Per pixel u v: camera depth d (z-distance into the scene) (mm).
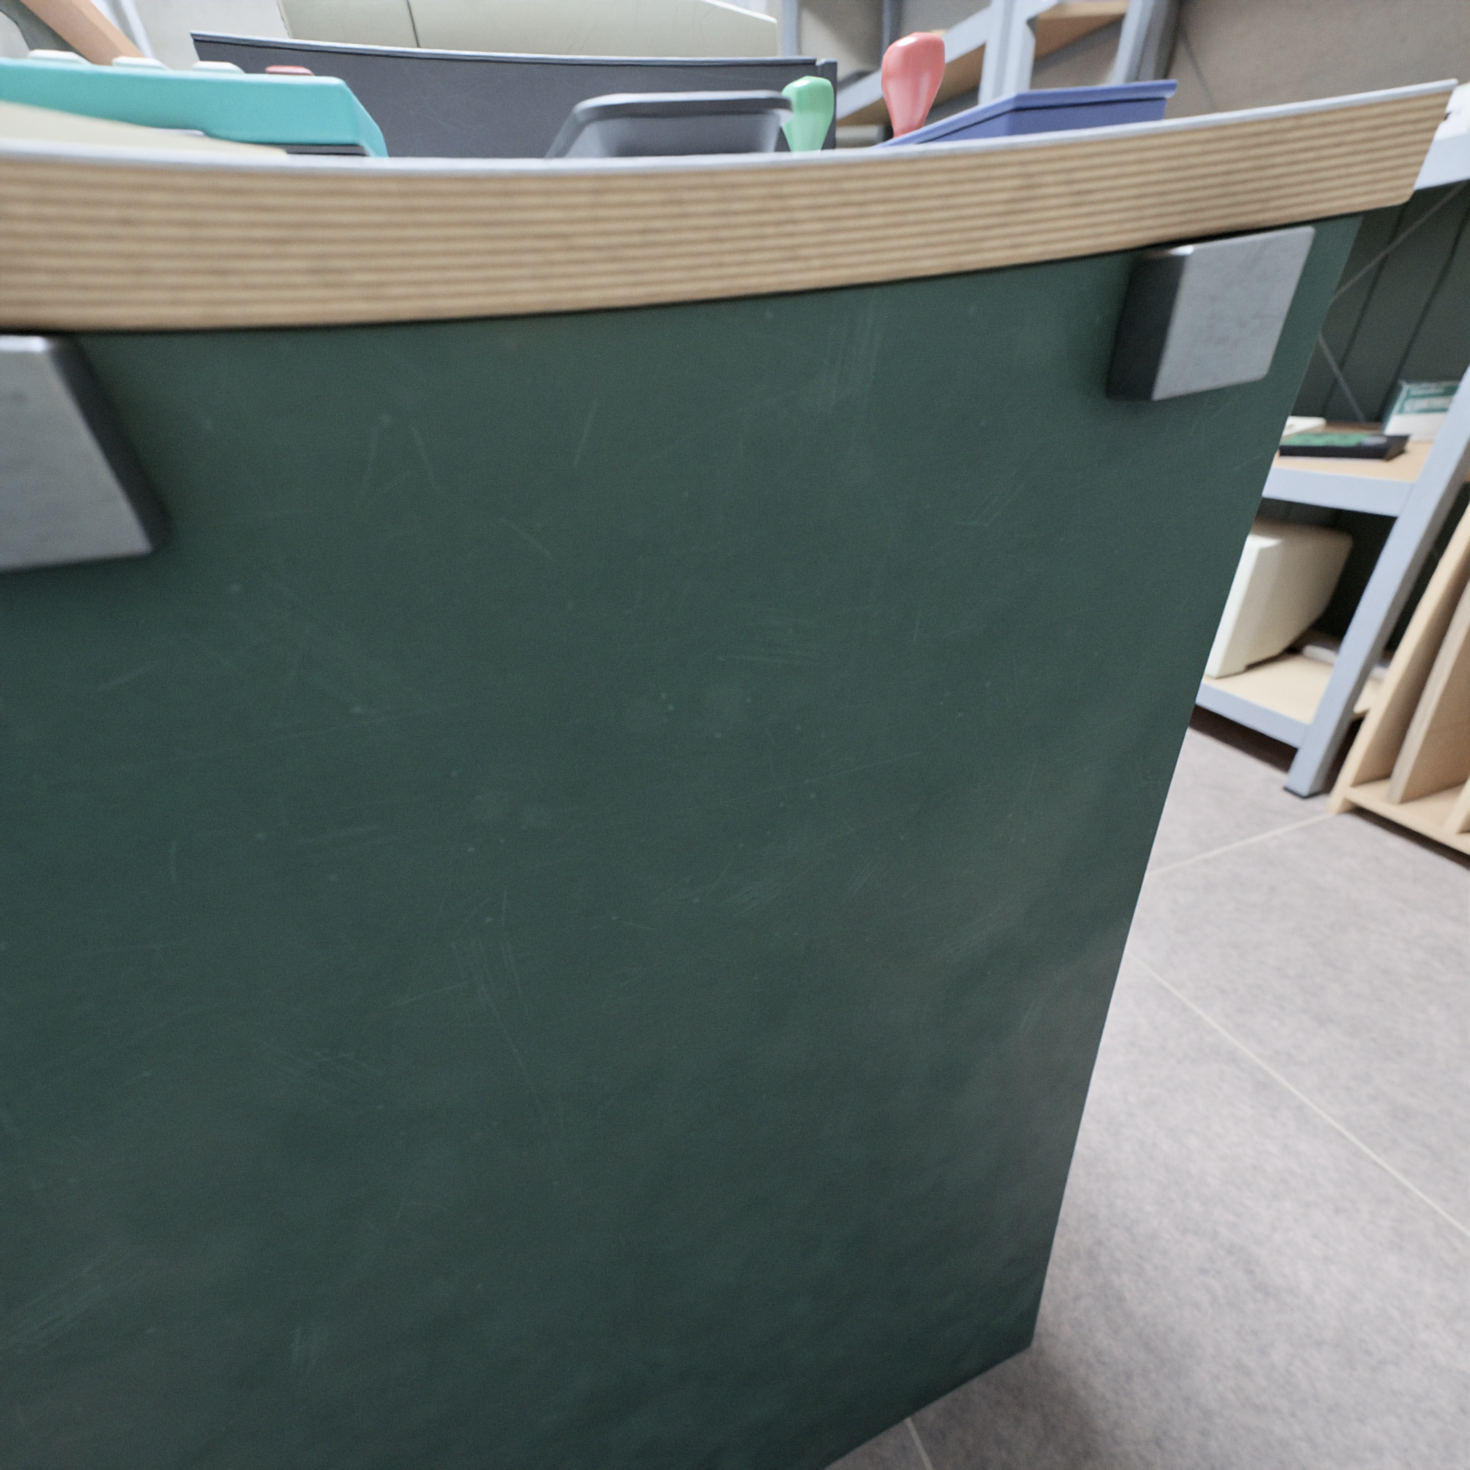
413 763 251
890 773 334
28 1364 308
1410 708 1274
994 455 278
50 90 273
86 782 220
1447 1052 970
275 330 189
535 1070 338
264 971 267
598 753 275
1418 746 1231
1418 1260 789
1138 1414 696
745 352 229
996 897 406
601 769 278
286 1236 328
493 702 251
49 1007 246
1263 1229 810
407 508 215
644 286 208
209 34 456
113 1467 350
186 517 199
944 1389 701
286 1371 365
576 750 271
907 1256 562
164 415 189
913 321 244
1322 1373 718
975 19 1708
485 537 226
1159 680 370
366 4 496
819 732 308
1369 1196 835
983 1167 544
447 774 257
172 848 236
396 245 186
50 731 211
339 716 235
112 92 276
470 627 237
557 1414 475
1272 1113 909
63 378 165
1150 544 326
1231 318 261
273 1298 341
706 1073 384
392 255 186
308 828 248
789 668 288
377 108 489
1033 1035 486
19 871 225
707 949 344
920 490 273
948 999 434
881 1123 468
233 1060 279
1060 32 1837
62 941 238
